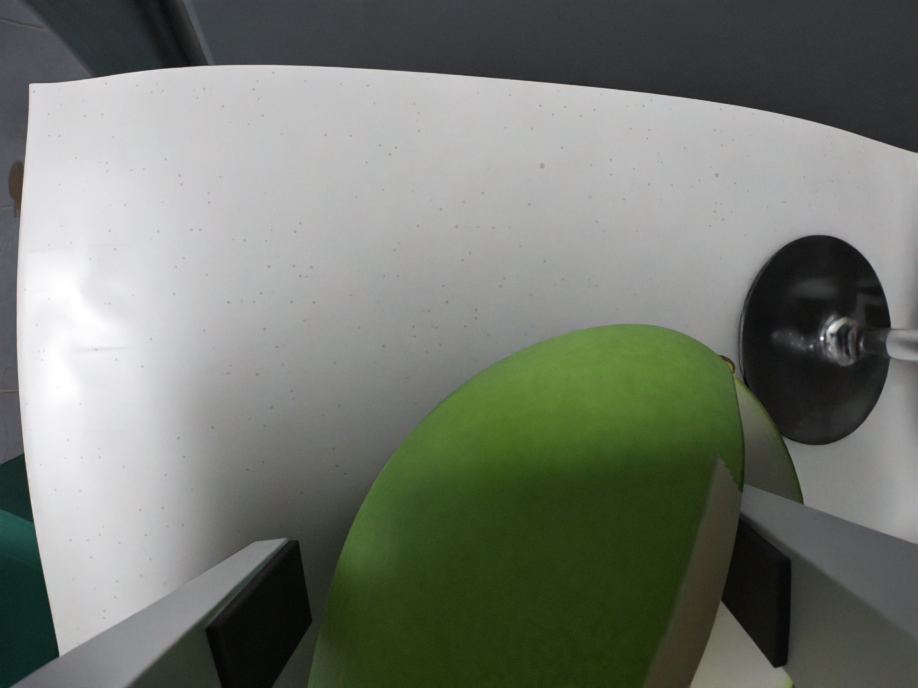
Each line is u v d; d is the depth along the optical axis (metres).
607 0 0.214
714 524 0.077
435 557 0.081
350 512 0.137
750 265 0.157
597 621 0.071
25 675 0.282
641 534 0.075
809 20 0.205
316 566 0.136
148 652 0.060
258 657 0.079
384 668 0.080
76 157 0.120
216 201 0.128
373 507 0.095
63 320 0.122
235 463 0.131
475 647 0.074
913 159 0.171
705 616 0.072
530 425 0.086
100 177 0.122
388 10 0.222
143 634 0.065
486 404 0.093
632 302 0.150
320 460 0.135
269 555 0.094
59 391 0.122
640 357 0.093
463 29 0.240
